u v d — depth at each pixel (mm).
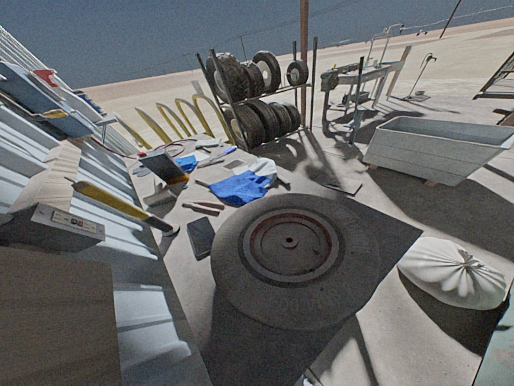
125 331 281
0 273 173
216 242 381
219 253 356
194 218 569
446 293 831
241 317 331
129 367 219
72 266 241
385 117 3169
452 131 1532
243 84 1762
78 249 278
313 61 2175
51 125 699
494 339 714
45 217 235
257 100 2142
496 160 1787
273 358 280
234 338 307
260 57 1893
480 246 1122
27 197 308
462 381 706
